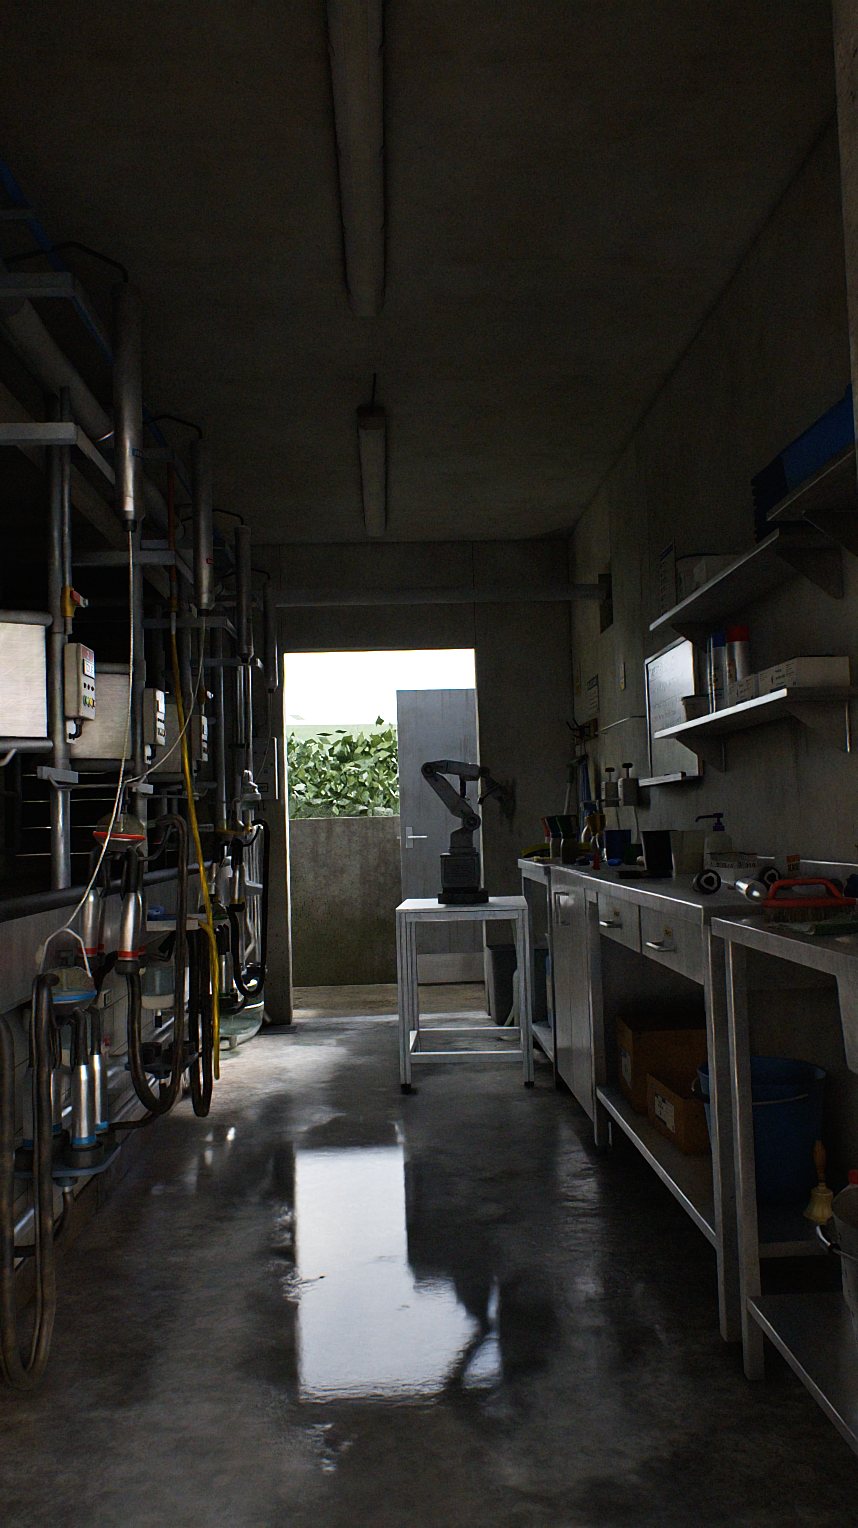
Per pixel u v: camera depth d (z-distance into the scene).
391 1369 2.092
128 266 3.001
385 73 2.263
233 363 3.644
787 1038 2.890
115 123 2.396
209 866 4.455
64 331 3.375
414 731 7.144
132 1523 1.649
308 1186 3.177
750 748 3.117
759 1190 2.318
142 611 3.677
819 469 1.949
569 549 5.992
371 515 5.167
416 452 4.570
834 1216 1.701
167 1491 1.727
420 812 7.117
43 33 2.120
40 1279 1.952
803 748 2.722
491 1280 2.485
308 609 5.963
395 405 4.052
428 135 2.471
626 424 4.322
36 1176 1.953
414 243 2.928
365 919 7.222
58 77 2.245
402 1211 2.947
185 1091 4.341
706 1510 1.638
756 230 2.917
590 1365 2.084
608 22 2.138
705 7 2.107
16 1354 1.808
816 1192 2.237
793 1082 2.513
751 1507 1.641
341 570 5.983
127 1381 2.078
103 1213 3.004
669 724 3.938
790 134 2.509
